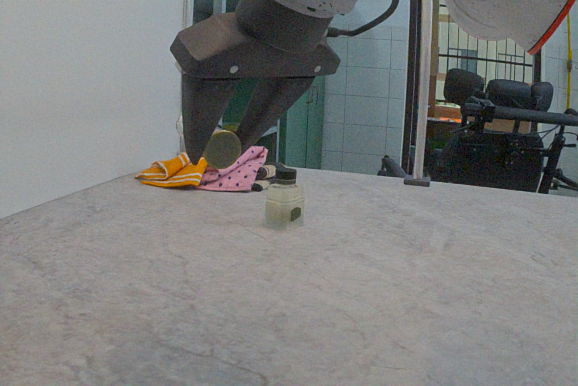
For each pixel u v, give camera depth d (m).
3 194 0.748
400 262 0.652
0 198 0.741
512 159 1.689
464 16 0.314
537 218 0.878
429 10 1.043
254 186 1.003
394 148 3.426
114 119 1.041
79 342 0.416
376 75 3.357
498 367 0.398
